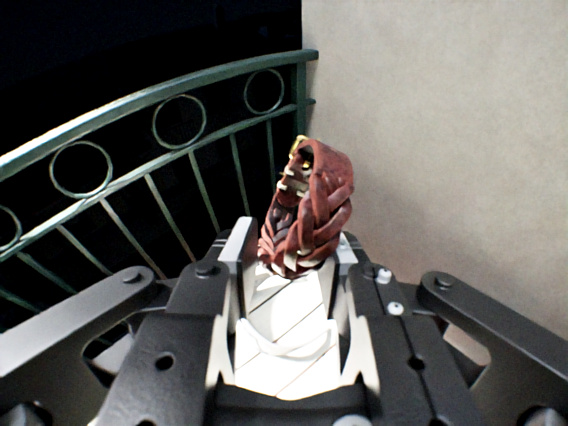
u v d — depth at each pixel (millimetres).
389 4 325
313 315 417
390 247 703
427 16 292
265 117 557
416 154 475
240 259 62
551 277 316
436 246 549
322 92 595
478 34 251
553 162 252
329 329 397
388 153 538
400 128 474
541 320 358
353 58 460
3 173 235
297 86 555
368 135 558
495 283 436
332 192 65
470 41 266
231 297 56
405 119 451
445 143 404
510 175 322
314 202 63
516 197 328
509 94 263
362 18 381
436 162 443
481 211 403
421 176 494
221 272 54
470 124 342
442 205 481
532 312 373
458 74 312
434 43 312
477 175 378
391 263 735
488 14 224
